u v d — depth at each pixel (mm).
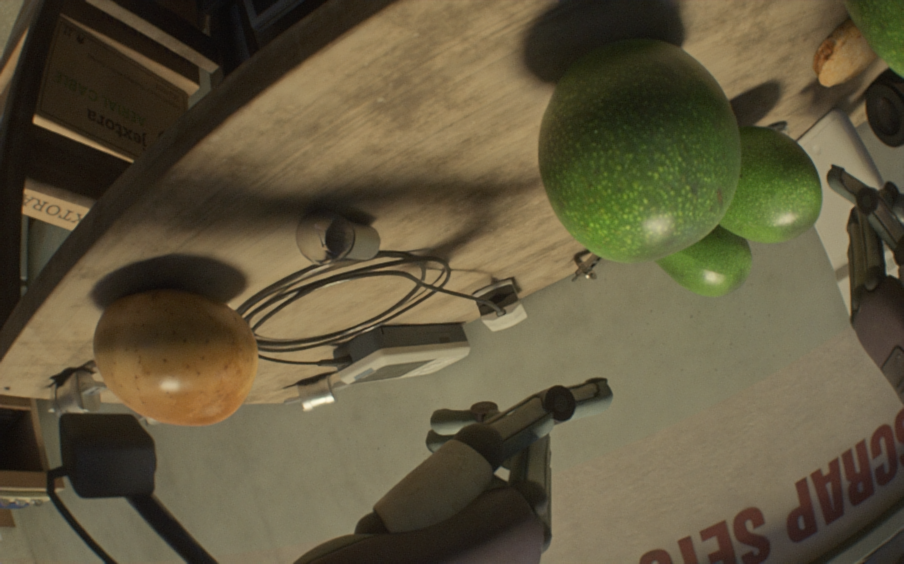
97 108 490
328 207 219
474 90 180
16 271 275
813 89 271
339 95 158
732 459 401
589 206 139
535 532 187
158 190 161
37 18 337
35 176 322
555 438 467
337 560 156
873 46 113
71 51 456
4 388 241
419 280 311
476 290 417
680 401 431
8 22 562
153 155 162
